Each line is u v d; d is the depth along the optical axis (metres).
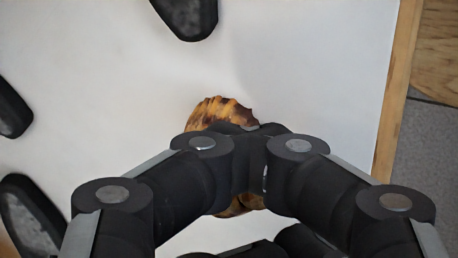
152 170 0.187
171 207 0.182
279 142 0.205
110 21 0.243
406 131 1.134
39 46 0.256
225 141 0.204
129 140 0.268
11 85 0.268
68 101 0.266
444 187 1.171
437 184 1.171
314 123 0.244
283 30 0.229
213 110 0.243
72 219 0.174
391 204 0.176
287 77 0.237
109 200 0.173
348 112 0.238
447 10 0.525
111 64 0.252
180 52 0.242
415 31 0.220
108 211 0.168
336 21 0.222
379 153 0.245
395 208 0.175
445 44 0.539
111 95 0.259
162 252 0.295
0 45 0.260
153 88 0.253
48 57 0.257
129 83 0.254
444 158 1.143
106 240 0.158
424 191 1.185
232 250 0.228
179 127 0.259
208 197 0.194
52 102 0.268
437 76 0.554
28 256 0.303
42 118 0.273
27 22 0.252
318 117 0.242
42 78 0.263
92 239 0.159
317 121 0.243
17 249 0.303
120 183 0.181
